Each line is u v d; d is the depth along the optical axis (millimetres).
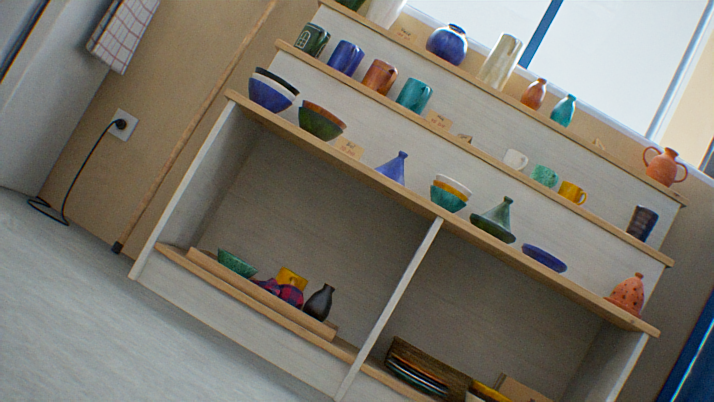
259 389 1765
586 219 2477
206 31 2876
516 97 2829
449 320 2735
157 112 2845
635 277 2338
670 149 2707
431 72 2701
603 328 2669
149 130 2838
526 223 2478
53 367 1030
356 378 2266
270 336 2284
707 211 2771
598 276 2455
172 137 2834
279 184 2798
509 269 2751
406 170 2503
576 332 2722
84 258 2125
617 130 2810
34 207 2477
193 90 2852
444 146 2510
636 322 2230
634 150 2801
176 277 2307
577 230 2473
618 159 2647
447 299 2743
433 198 2372
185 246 2638
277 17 2877
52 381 970
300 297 2381
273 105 2388
